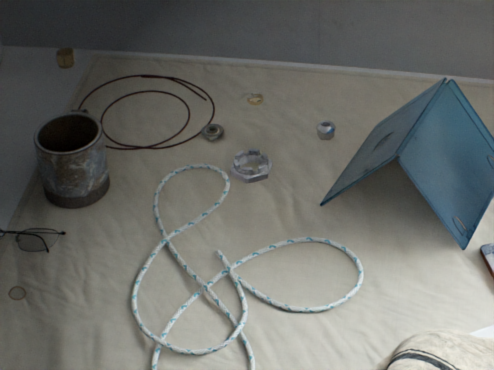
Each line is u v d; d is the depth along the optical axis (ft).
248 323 3.770
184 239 4.044
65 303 3.779
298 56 5.312
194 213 4.147
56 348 3.630
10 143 4.395
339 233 4.116
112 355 3.627
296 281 3.927
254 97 4.628
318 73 4.843
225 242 4.046
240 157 4.328
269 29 5.245
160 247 3.972
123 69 4.797
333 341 3.737
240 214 4.158
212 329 3.740
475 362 3.550
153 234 4.053
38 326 3.694
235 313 3.799
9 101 4.600
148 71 4.794
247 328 3.754
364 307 3.858
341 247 4.040
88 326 3.711
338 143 4.497
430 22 4.981
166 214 4.134
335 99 4.711
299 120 4.592
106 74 4.765
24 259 3.919
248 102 4.640
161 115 4.569
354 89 4.772
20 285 3.825
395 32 5.069
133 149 4.390
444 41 5.032
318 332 3.762
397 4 4.961
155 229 4.073
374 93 4.759
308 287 3.909
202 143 4.449
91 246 3.988
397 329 3.794
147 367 3.602
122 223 4.085
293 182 4.307
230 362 3.642
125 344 3.665
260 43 5.317
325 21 5.129
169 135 4.475
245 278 3.921
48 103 4.600
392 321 3.819
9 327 3.681
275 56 5.348
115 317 3.749
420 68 5.172
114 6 5.387
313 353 3.694
